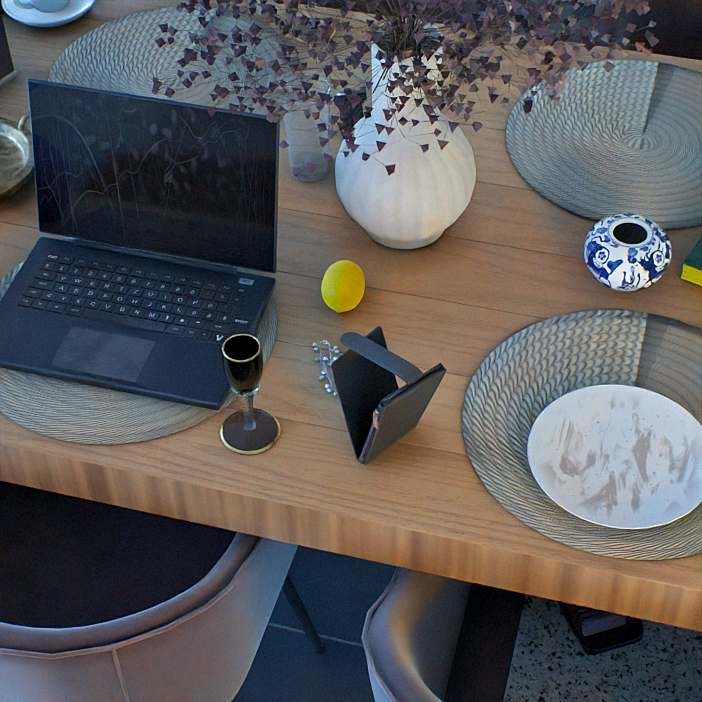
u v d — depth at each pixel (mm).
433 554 1610
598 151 2028
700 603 1544
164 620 1501
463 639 1829
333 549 1656
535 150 2032
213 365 1737
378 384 1647
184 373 1729
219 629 1605
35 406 1717
